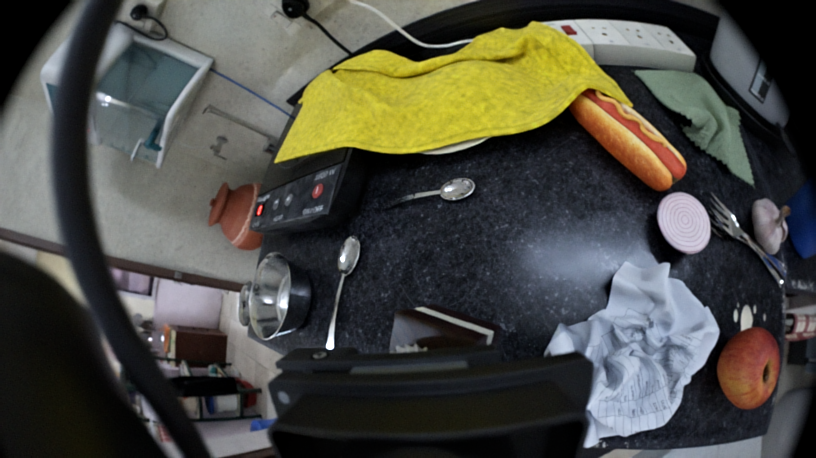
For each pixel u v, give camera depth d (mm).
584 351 151
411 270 279
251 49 316
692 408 87
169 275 708
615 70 146
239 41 283
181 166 692
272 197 397
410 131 271
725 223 77
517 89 203
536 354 191
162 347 2188
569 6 144
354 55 335
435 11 248
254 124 601
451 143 246
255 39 291
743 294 63
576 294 179
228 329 2668
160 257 678
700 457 88
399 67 295
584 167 182
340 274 343
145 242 616
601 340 148
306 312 359
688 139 99
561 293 187
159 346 2152
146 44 149
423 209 283
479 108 214
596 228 173
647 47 84
